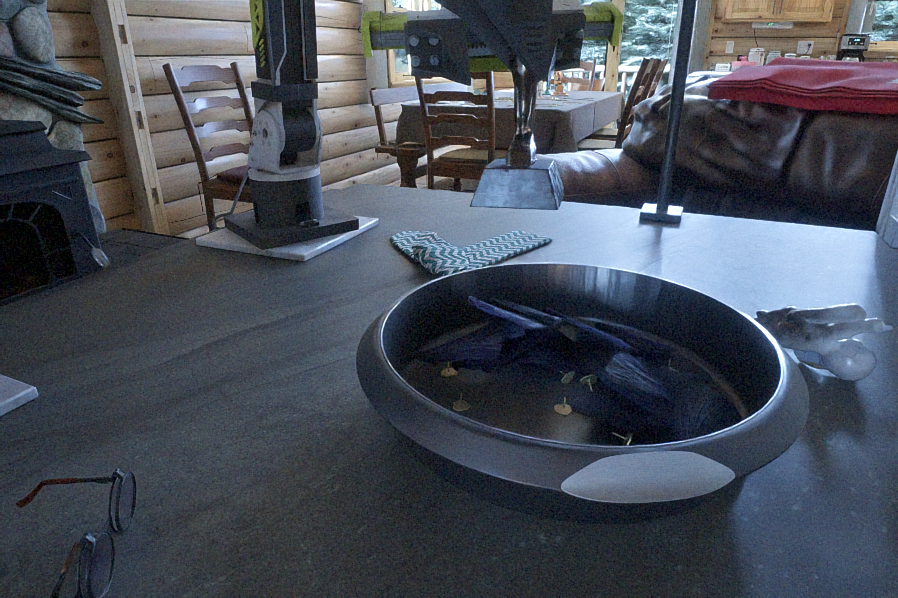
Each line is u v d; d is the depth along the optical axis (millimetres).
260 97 681
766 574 263
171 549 280
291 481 327
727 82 1815
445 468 319
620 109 4852
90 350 476
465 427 284
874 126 1381
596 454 263
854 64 1706
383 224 833
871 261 672
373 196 1004
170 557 275
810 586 256
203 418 385
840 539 281
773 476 326
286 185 716
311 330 510
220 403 402
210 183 2816
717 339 427
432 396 404
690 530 289
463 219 856
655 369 418
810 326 420
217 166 3163
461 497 314
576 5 381
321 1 3742
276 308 555
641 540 284
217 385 424
